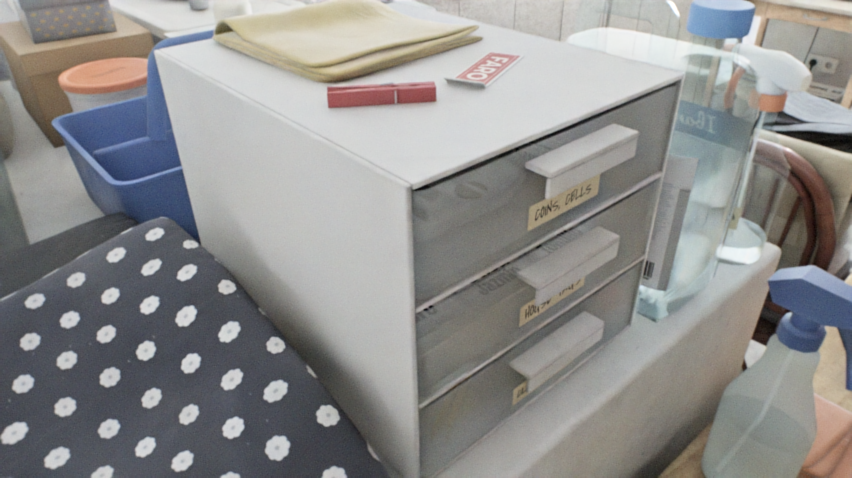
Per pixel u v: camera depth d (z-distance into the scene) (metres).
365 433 0.484
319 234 0.415
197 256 0.482
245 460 0.377
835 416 0.712
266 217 0.475
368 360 0.429
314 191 0.397
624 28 2.972
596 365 0.562
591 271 0.445
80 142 0.819
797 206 1.237
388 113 0.401
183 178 0.674
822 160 1.183
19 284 0.594
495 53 0.507
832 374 0.782
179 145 0.574
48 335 0.454
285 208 0.442
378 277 0.374
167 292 0.464
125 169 0.747
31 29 0.930
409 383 0.395
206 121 0.498
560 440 0.499
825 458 0.665
